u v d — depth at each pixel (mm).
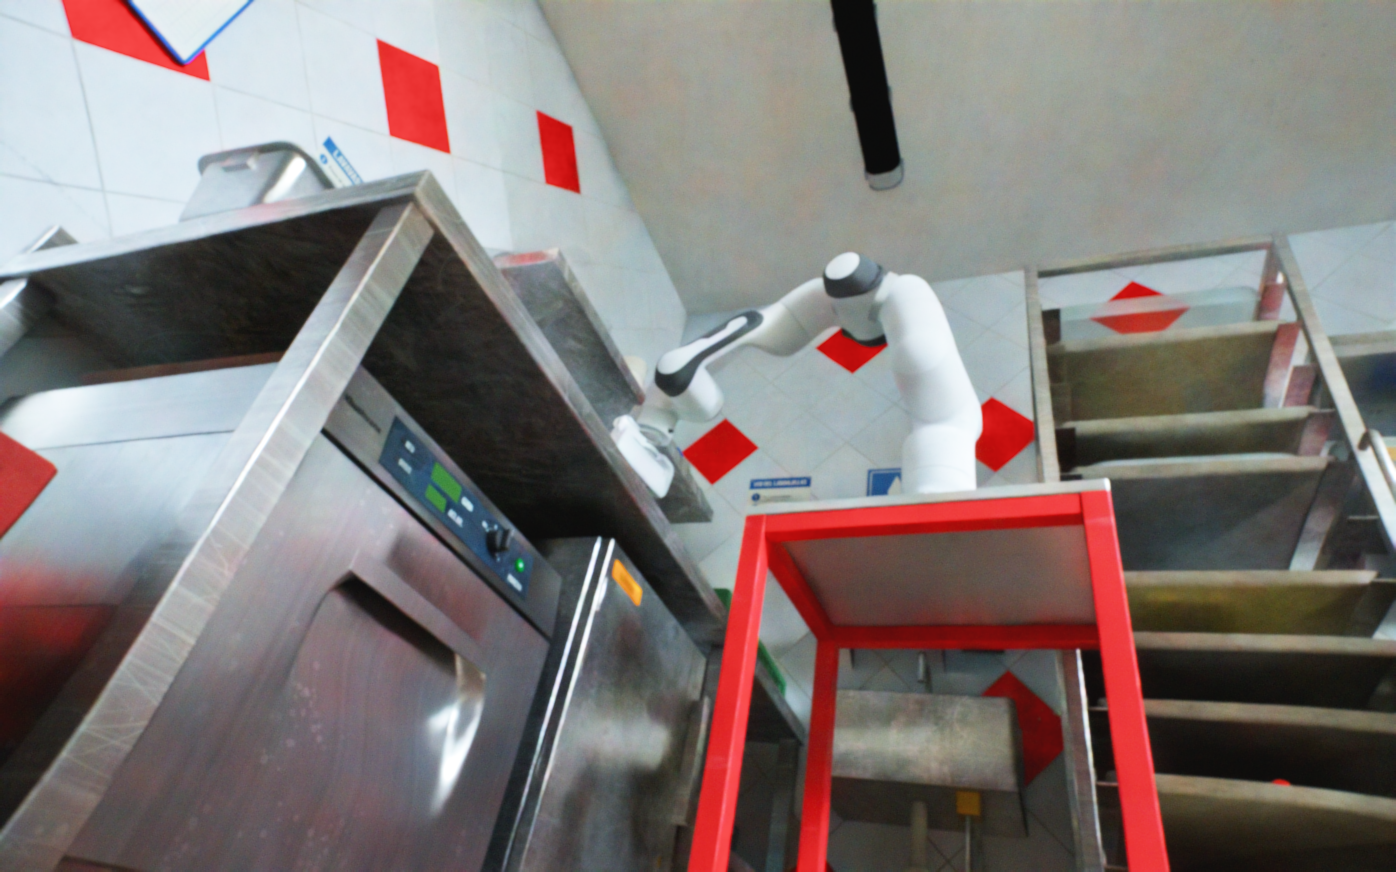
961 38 2217
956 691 1979
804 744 1970
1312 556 1535
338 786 742
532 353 987
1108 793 1176
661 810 1315
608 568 1206
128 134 1214
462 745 908
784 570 1210
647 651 1308
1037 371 1624
